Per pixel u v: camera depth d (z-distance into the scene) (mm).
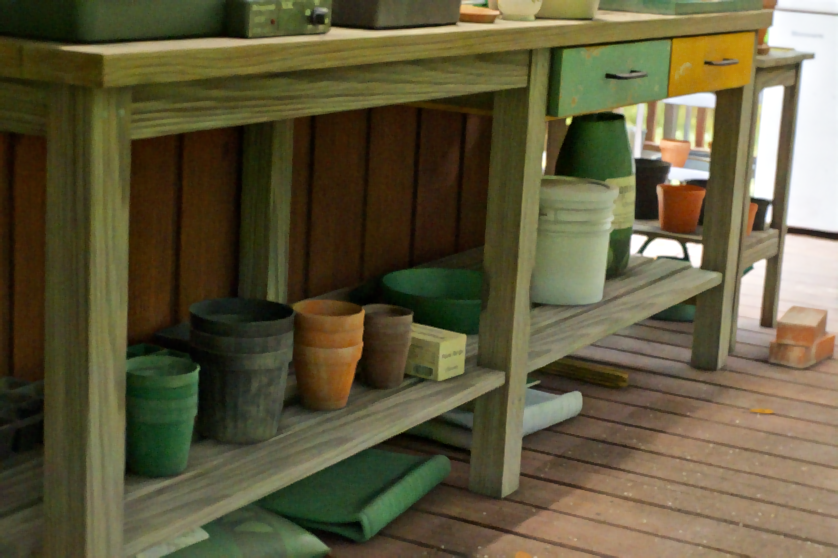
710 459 3355
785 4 5776
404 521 2916
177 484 2351
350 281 3687
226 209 3239
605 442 3434
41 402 2498
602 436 3466
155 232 3056
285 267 3282
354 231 3670
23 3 1972
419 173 3887
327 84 2338
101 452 2015
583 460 3304
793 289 5018
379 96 2466
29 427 2411
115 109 1941
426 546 2816
